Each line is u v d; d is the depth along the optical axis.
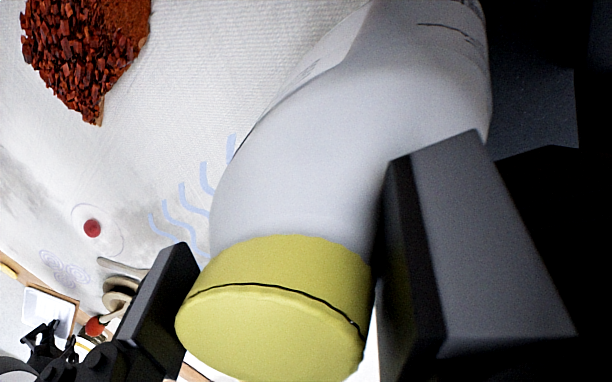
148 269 0.310
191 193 0.187
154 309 0.051
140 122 0.159
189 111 0.141
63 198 0.268
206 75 0.124
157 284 0.053
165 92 0.139
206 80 0.126
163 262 0.057
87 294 0.514
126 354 0.051
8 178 0.284
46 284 0.599
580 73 0.385
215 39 0.112
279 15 0.098
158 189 0.199
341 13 0.091
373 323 0.214
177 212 0.210
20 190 0.294
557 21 0.401
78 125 0.182
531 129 0.500
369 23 0.051
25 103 0.187
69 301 0.424
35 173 0.254
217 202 0.063
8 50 0.159
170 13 0.111
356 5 0.088
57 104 0.176
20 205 0.325
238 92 0.124
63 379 0.056
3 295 0.692
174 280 0.057
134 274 0.330
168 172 0.181
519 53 0.438
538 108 0.476
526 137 0.511
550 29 0.409
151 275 0.057
